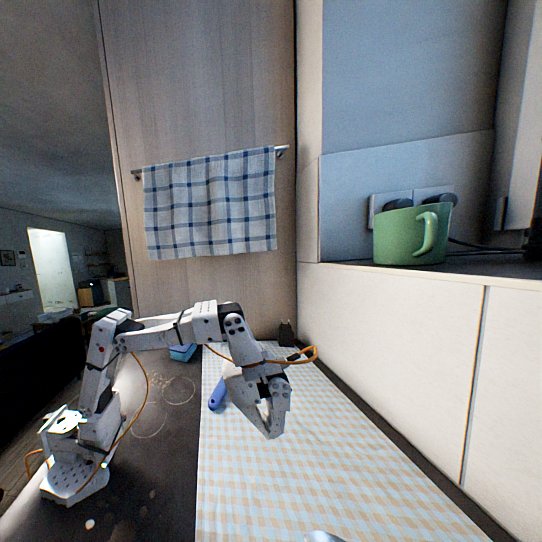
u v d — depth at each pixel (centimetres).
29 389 119.6
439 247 24.8
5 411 105.1
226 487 21.8
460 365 19.3
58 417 26.3
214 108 49.6
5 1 70.0
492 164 35.2
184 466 24.5
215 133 50.5
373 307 28.9
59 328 148.0
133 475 24.0
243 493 21.2
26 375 118.4
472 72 34.3
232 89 48.4
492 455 17.5
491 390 17.3
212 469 23.8
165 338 18.0
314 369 40.8
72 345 159.4
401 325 24.9
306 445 25.6
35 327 238.1
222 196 46.4
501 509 17.2
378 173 37.8
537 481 15.1
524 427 15.6
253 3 45.2
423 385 22.8
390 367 26.9
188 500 21.0
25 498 22.6
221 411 32.3
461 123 35.6
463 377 19.1
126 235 58.1
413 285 23.1
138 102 51.9
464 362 19.0
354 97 37.2
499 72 33.7
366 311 30.3
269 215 46.6
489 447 17.7
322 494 20.5
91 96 113.1
